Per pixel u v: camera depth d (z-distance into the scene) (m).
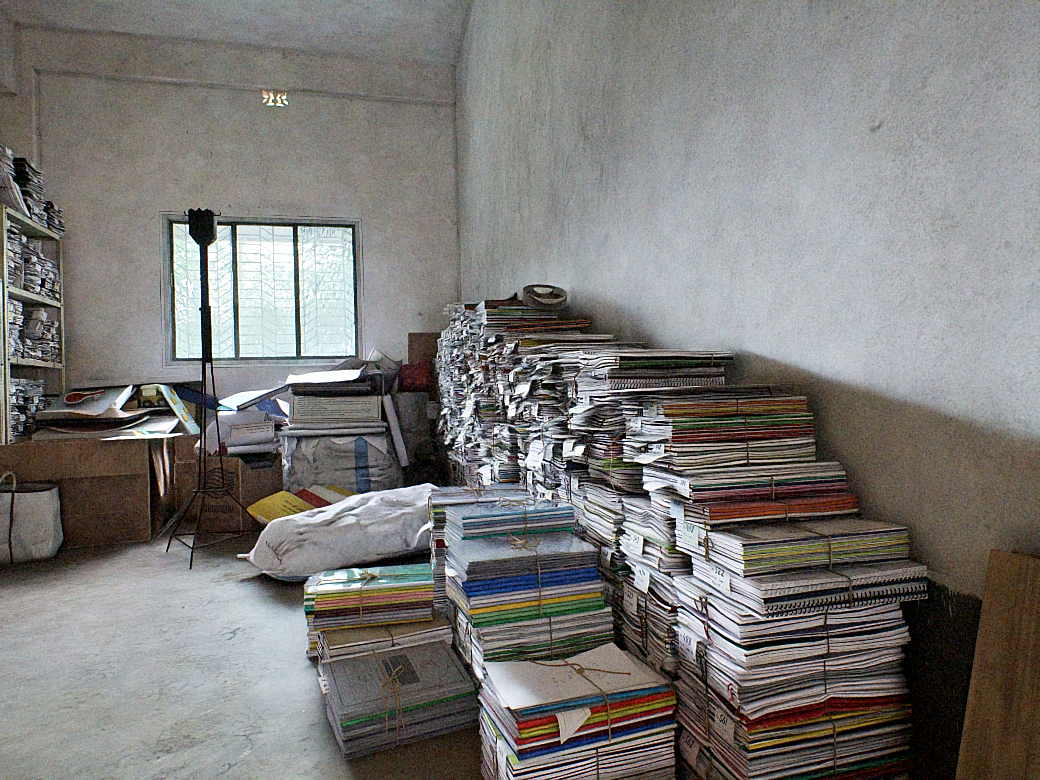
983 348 0.949
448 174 5.744
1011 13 0.895
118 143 5.110
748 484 1.144
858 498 1.167
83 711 1.612
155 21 4.926
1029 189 0.878
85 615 2.376
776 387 1.424
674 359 1.487
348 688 1.440
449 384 3.635
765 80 1.432
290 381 4.634
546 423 1.822
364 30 5.133
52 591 2.712
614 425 1.471
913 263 1.064
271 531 2.776
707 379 1.547
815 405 1.303
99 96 5.085
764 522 1.114
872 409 1.158
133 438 3.666
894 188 1.097
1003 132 0.911
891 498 1.122
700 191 1.714
